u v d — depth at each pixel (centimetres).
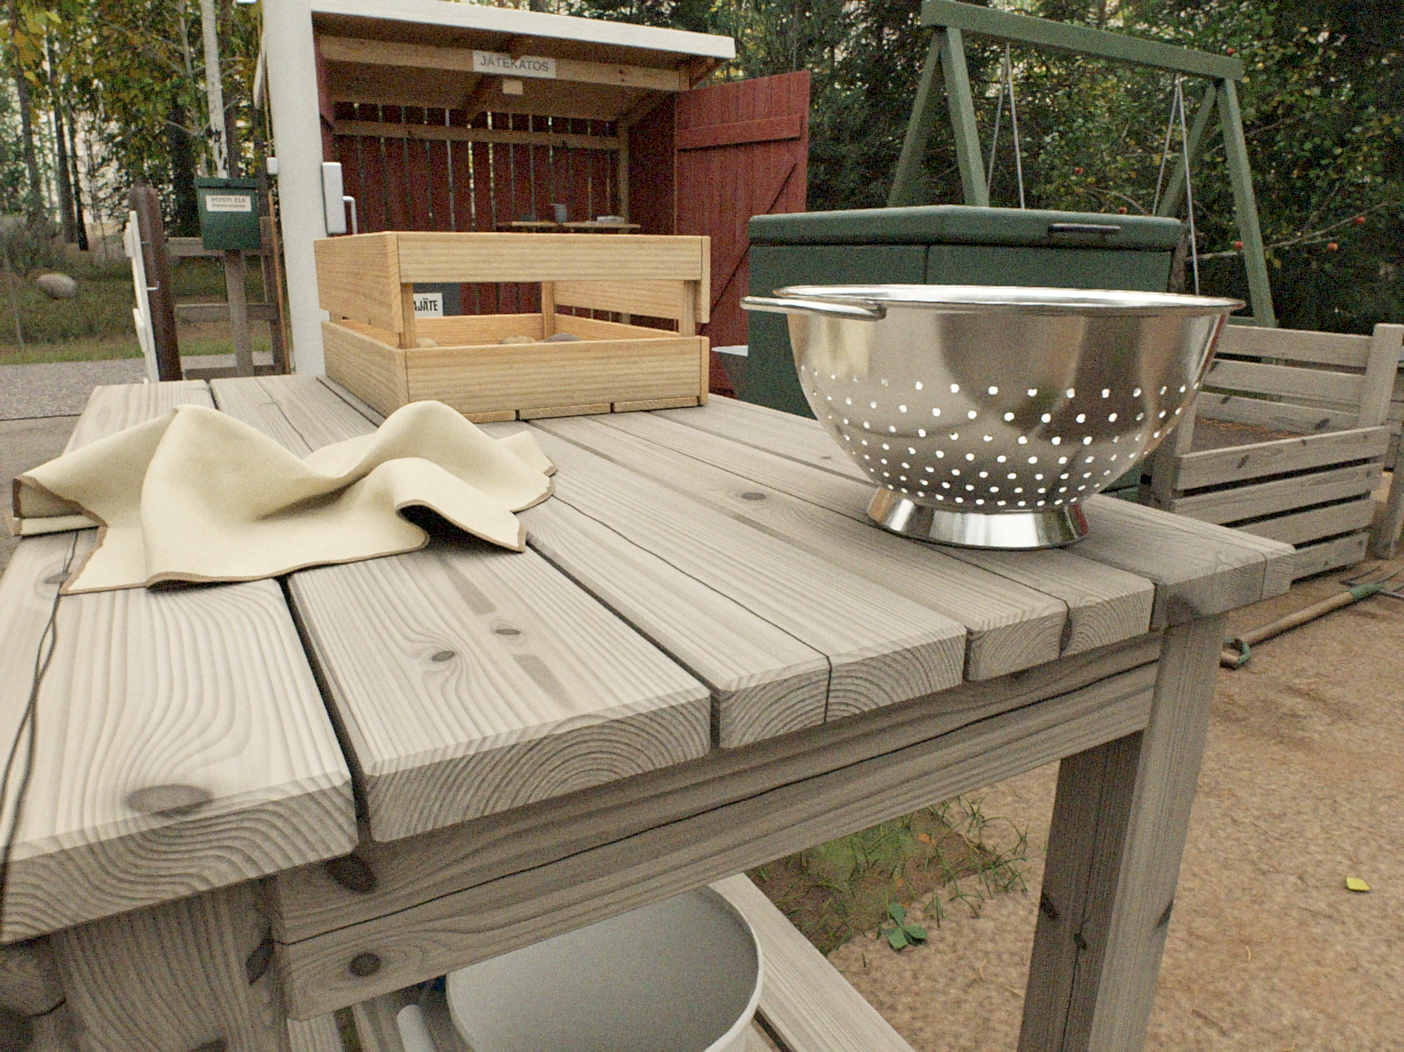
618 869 36.3
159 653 34.6
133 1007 28.4
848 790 41.4
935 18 410.4
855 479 63.8
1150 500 240.5
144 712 30.1
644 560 45.8
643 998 77.6
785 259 222.7
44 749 27.7
